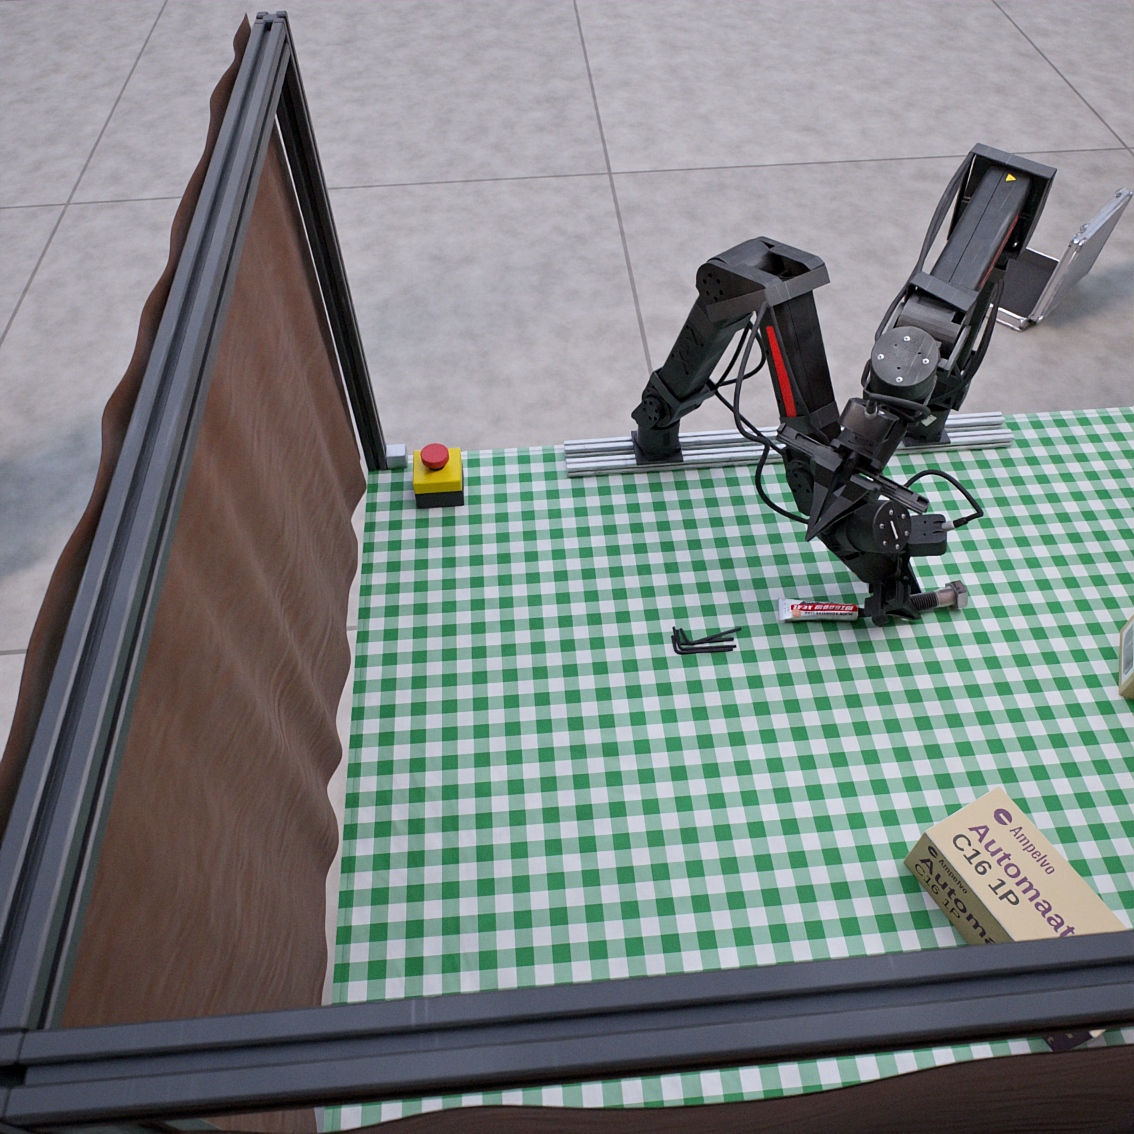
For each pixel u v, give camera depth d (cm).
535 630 121.7
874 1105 39.1
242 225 71.9
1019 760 109.2
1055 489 136.1
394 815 106.1
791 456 111.4
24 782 40.8
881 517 105.5
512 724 113.1
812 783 107.8
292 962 84.0
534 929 98.0
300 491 102.7
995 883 91.8
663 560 128.7
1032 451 141.0
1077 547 129.2
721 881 100.9
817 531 95.9
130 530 50.0
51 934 37.1
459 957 96.3
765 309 97.4
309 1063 33.7
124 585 47.5
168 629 61.1
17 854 38.7
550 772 109.1
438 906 99.6
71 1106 32.9
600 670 117.8
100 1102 33.0
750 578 126.6
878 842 103.3
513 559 129.2
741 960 95.7
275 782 83.4
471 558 129.4
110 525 50.1
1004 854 93.7
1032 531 131.1
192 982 61.7
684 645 119.9
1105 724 112.0
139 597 47.9
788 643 119.9
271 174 96.7
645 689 116.0
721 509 134.4
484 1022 34.6
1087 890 91.3
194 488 68.4
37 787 40.6
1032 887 91.5
